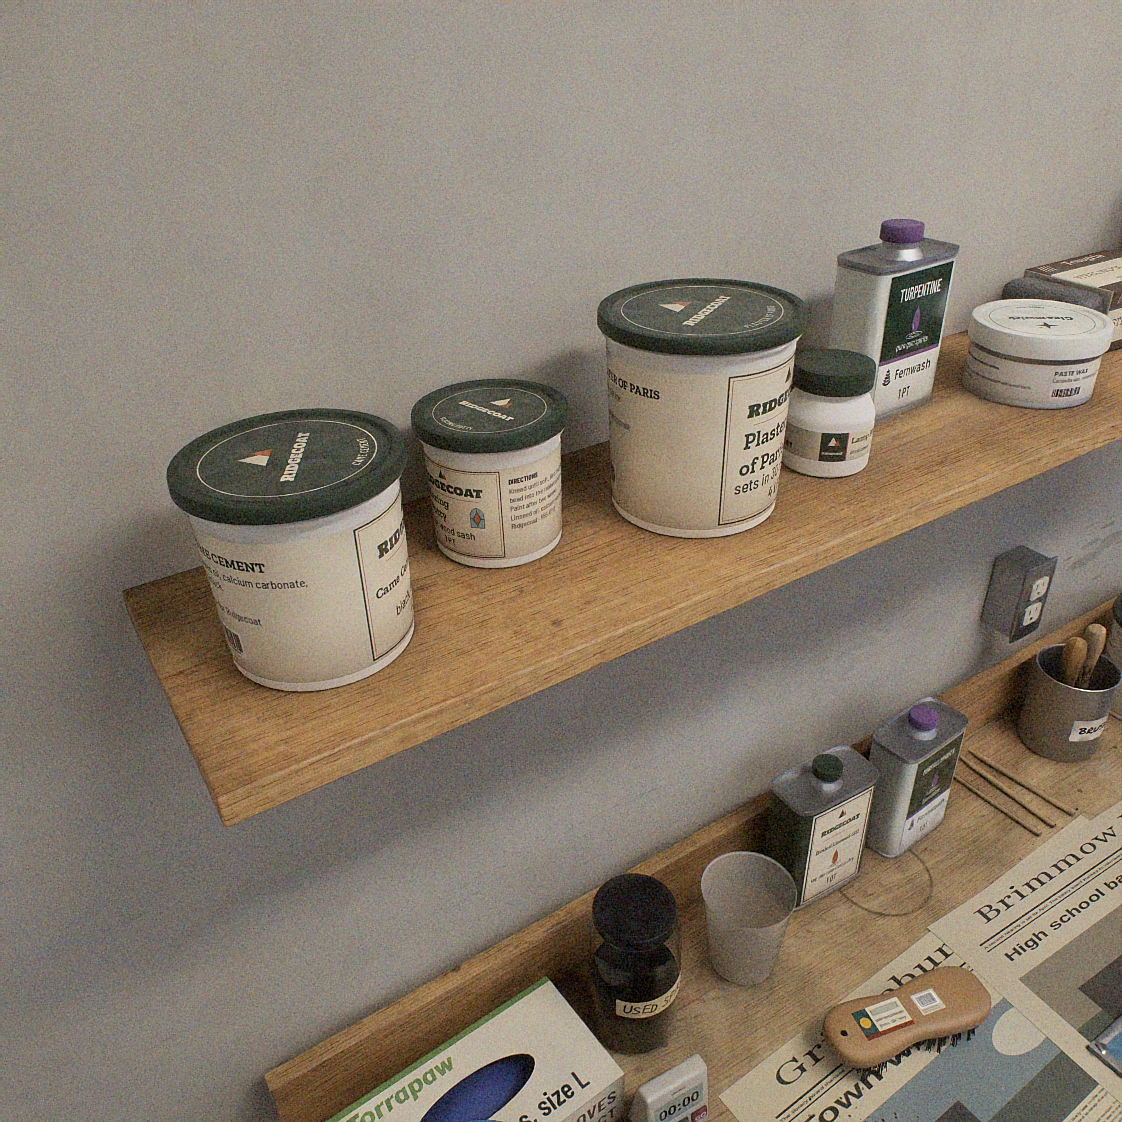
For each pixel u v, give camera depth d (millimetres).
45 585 578
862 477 703
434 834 866
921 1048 948
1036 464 729
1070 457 754
